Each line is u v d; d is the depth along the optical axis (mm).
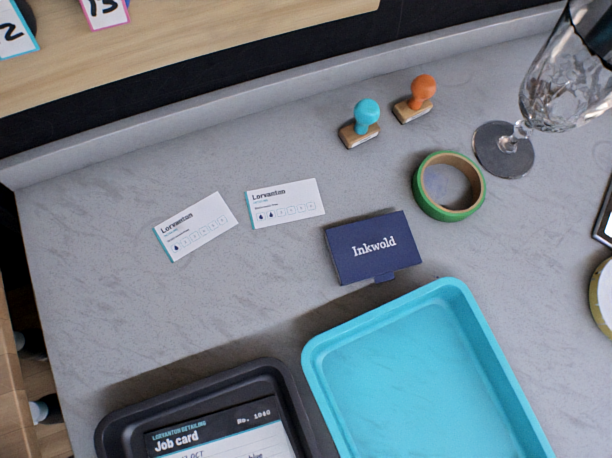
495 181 550
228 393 442
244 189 521
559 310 499
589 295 504
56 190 503
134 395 436
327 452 432
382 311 444
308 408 445
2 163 456
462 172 550
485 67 611
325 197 525
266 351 461
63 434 712
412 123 569
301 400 447
